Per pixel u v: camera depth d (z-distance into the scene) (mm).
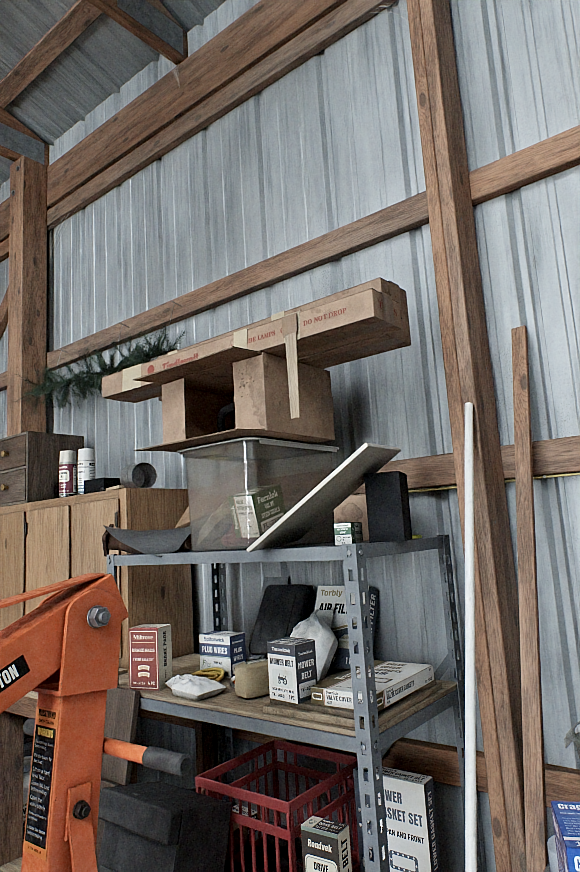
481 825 1629
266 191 2349
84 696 1022
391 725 1325
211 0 2613
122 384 1870
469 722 1216
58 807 959
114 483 2409
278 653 1459
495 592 1472
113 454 2792
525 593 1379
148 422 2652
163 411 1768
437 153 1674
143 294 2754
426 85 1714
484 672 1472
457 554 1725
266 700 1552
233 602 2247
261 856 1673
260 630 1932
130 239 2854
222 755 2216
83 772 1001
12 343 3118
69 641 1002
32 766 1001
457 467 1559
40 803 970
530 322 1672
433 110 1693
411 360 1870
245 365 1573
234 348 1474
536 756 1244
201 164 2577
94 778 1015
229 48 2470
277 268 2200
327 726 1320
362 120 2066
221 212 2472
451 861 1661
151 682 1733
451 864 1660
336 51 2165
